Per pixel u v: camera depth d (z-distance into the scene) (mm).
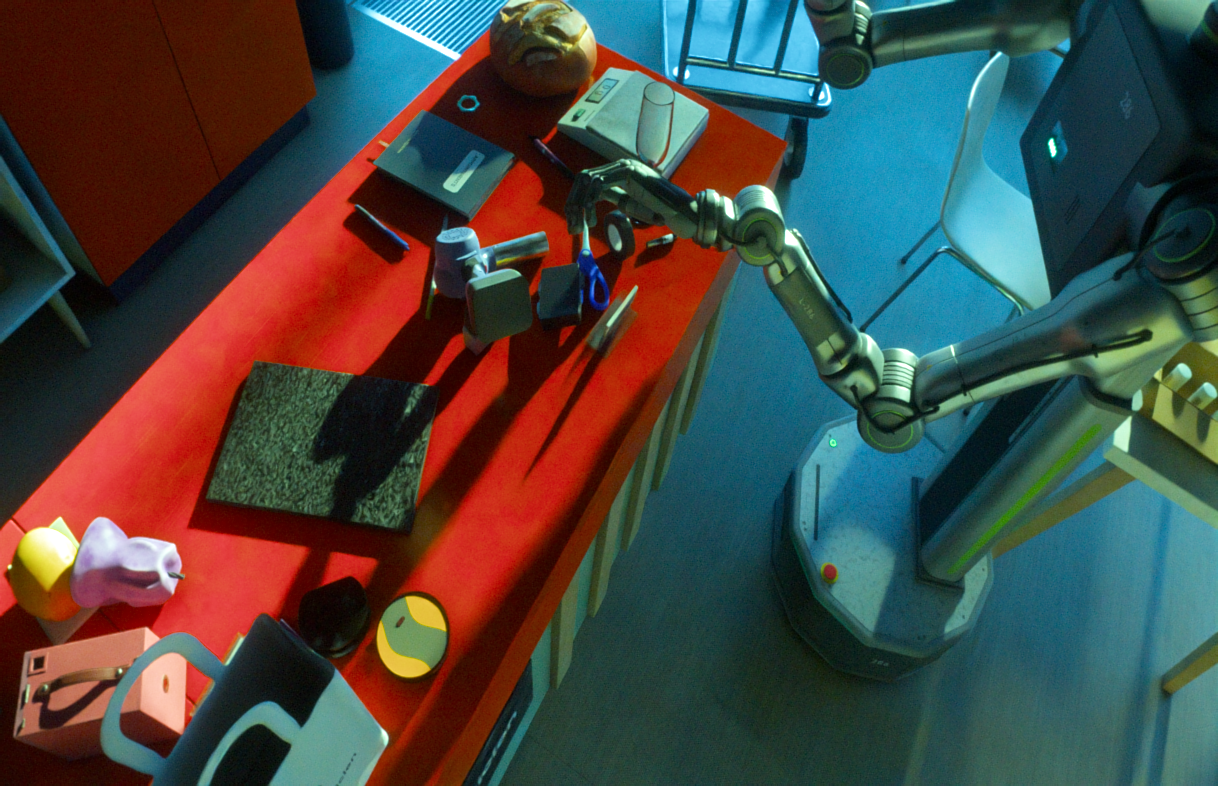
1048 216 1015
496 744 1162
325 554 912
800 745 1740
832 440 1864
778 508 1915
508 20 1346
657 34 3102
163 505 915
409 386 1034
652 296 1178
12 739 756
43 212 1887
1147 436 1359
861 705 1803
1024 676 1881
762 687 1801
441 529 948
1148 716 1858
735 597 1910
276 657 677
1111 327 780
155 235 2094
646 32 3100
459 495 974
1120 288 777
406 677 831
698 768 1691
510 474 998
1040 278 1982
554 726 1702
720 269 1242
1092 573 2058
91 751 748
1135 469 1341
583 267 1177
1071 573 2050
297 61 2347
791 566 1771
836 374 1009
